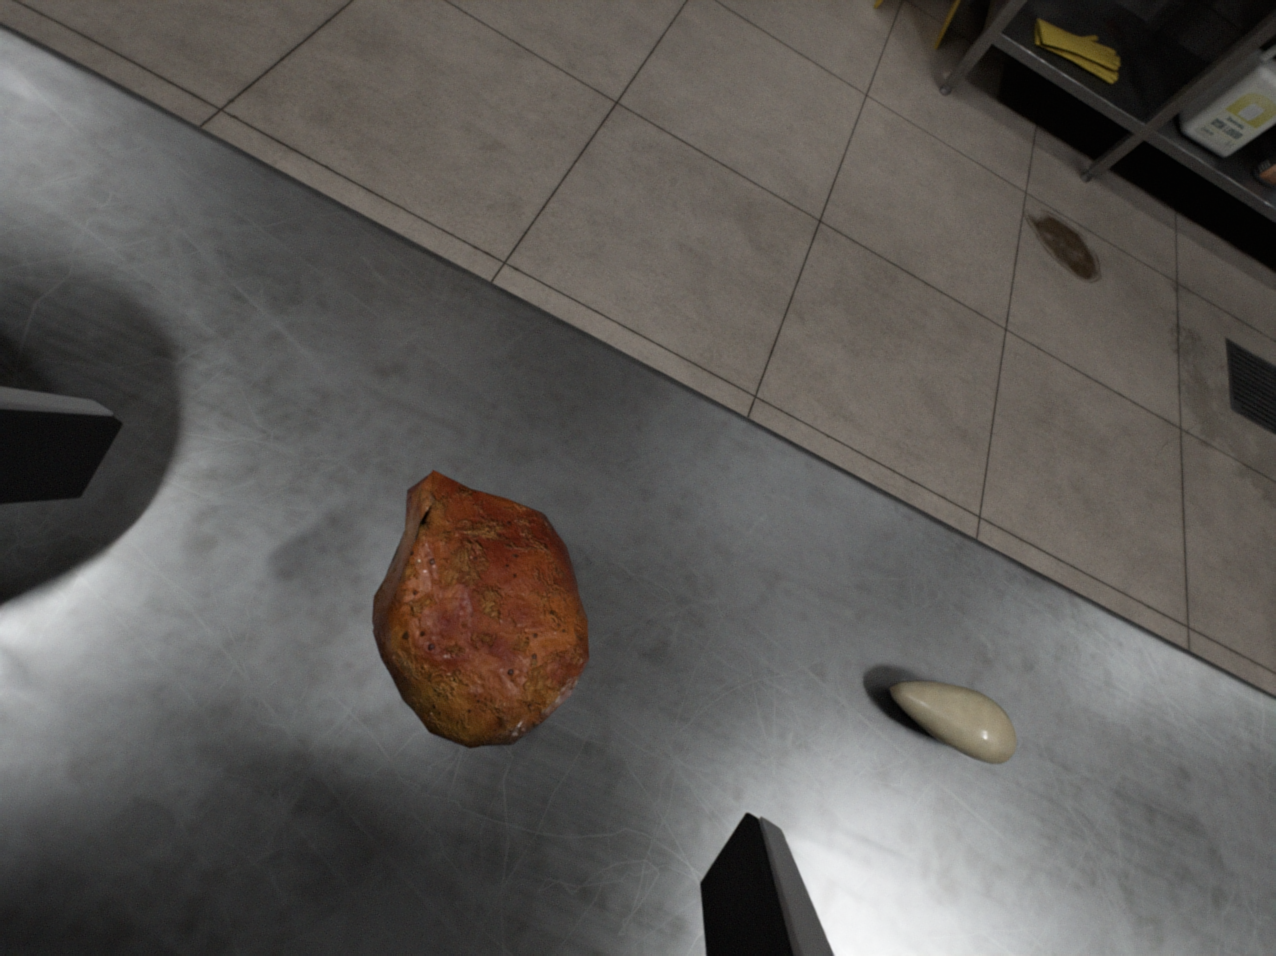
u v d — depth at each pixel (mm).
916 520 144
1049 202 1829
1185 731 146
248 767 91
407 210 1152
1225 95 1672
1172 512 1497
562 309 1177
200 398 107
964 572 143
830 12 1838
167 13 1147
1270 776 149
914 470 1299
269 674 95
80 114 118
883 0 1954
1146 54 1913
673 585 120
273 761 92
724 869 69
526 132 1310
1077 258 1768
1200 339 1804
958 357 1468
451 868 94
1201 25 1987
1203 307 1871
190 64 1123
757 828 70
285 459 107
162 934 82
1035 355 1557
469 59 1335
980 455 1374
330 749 94
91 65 1065
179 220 117
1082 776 133
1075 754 134
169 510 99
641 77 1483
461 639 83
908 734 124
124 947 80
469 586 86
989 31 1690
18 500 67
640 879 101
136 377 105
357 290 123
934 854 117
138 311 109
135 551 96
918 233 1591
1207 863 135
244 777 90
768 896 59
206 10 1175
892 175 1647
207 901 84
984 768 127
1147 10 2006
